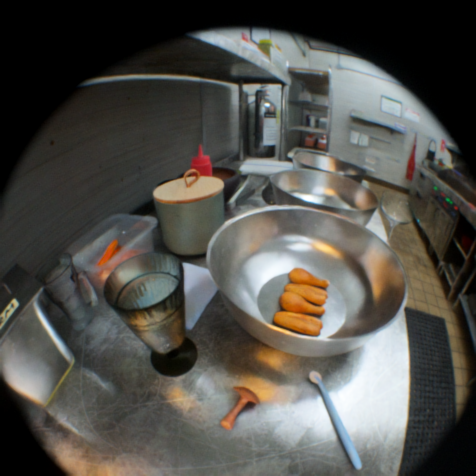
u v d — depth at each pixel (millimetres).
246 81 838
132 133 508
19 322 179
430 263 1967
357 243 400
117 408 251
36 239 345
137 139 537
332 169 893
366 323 323
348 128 3444
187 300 391
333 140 3759
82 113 321
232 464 209
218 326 361
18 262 308
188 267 449
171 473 194
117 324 359
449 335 1267
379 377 281
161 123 596
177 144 718
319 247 452
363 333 306
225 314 379
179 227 436
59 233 407
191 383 290
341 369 299
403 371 280
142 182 632
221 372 303
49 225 371
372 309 338
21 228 296
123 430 229
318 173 654
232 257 404
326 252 446
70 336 332
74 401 245
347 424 236
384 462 182
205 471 200
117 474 178
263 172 898
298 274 407
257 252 443
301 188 679
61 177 358
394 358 300
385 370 288
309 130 2026
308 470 196
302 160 872
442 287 1680
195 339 343
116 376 288
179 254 488
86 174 426
